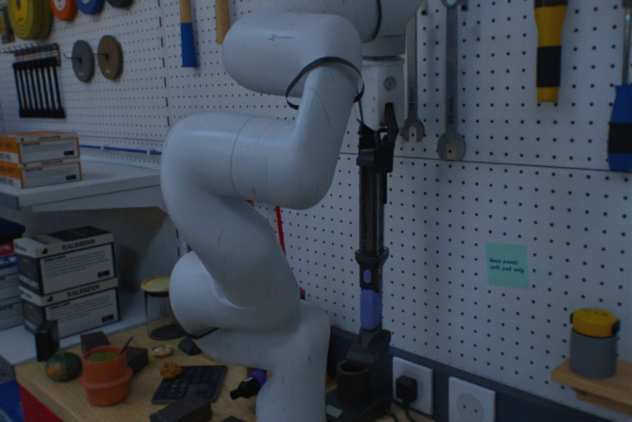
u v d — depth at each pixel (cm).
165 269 176.1
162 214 172.6
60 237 157.2
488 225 99.7
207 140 60.3
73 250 153.6
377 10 73.3
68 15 189.5
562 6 82.8
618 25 81.3
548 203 91.9
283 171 56.5
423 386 109.6
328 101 58.0
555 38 84.0
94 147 191.5
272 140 57.6
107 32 178.8
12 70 235.7
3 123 251.3
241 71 63.3
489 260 100.5
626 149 79.6
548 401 95.9
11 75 237.2
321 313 80.7
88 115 195.7
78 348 148.2
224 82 143.2
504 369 101.7
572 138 87.9
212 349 81.1
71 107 203.7
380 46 90.0
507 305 99.5
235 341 80.2
